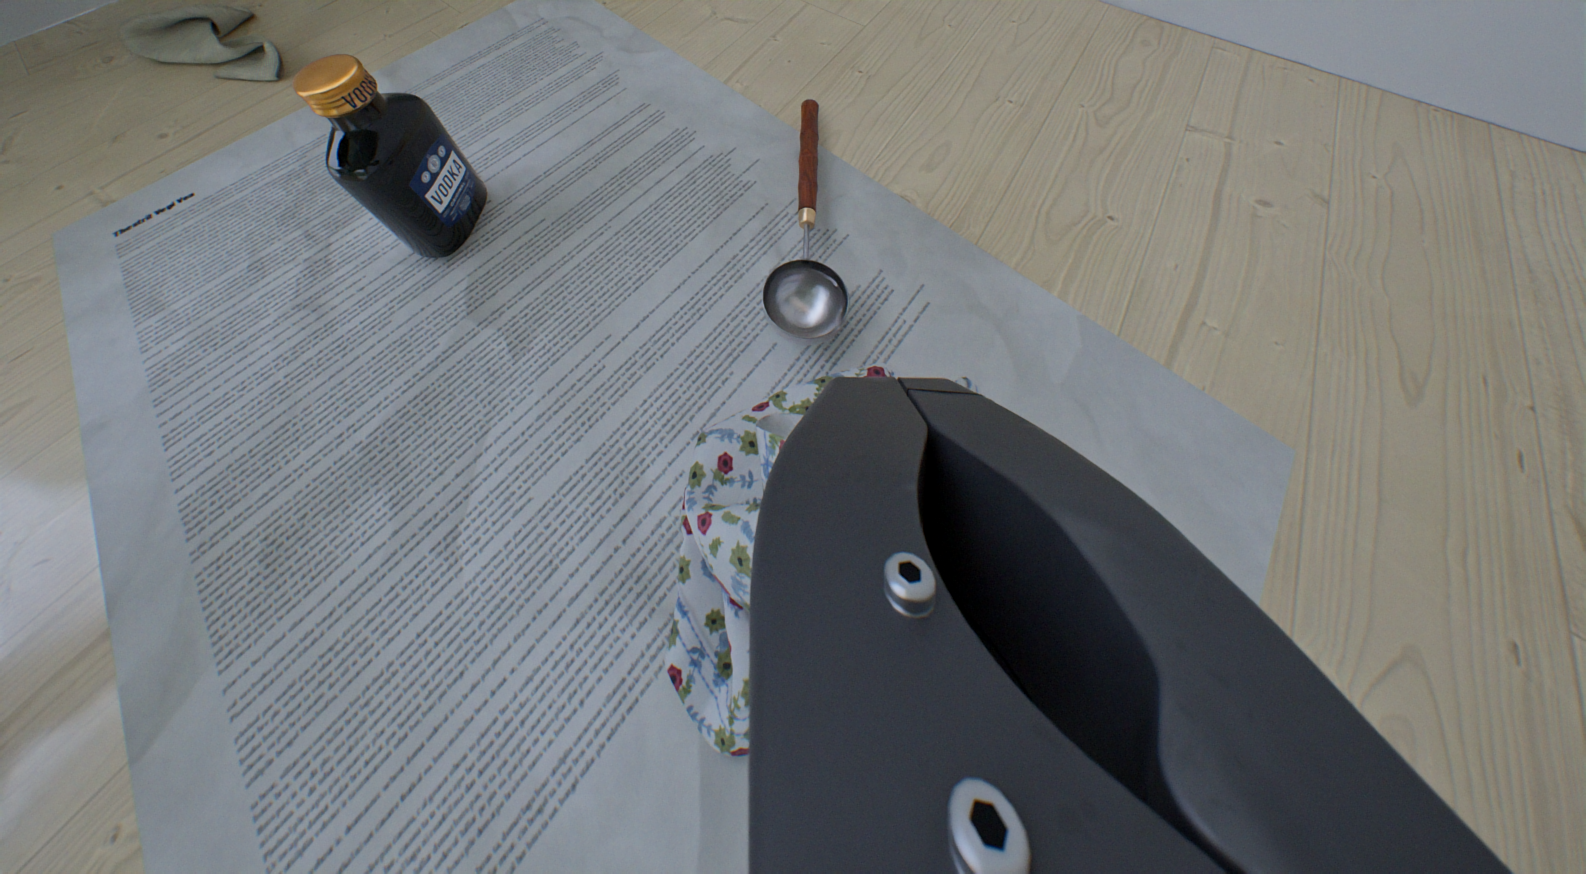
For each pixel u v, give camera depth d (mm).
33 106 455
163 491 259
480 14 520
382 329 310
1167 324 293
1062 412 266
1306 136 377
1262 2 417
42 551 245
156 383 294
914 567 63
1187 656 55
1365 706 197
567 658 214
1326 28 403
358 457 266
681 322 305
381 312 317
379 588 231
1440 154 362
